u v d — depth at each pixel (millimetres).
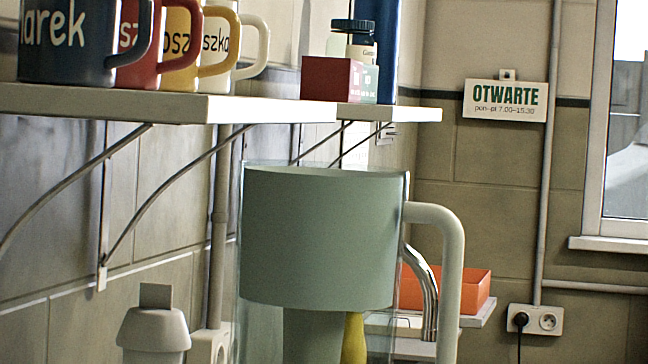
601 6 3947
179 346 1195
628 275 3902
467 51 3960
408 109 2087
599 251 3914
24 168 1326
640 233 3953
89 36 1117
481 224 3972
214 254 1954
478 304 3248
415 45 3823
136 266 1669
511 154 3949
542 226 3918
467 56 3960
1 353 1304
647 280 3893
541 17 3917
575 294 3932
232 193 2073
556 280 3926
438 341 1114
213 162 1962
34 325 1377
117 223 1593
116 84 1230
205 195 1935
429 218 1111
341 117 1958
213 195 1974
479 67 3955
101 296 1559
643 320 3899
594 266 3919
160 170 1733
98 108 1074
